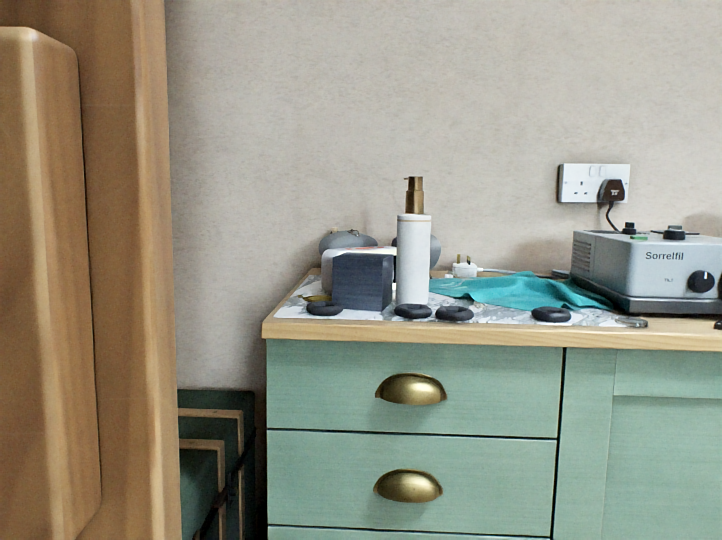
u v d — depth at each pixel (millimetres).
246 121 1292
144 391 156
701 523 808
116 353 155
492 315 825
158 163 155
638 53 1228
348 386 797
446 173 1286
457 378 787
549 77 1244
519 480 804
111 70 144
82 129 146
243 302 1354
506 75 1248
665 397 784
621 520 813
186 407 1211
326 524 829
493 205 1291
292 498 826
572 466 797
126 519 162
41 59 125
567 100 1249
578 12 1222
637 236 872
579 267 1039
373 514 823
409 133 1277
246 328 1363
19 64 123
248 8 1256
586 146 1261
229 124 1295
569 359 775
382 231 1312
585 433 789
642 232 1037
